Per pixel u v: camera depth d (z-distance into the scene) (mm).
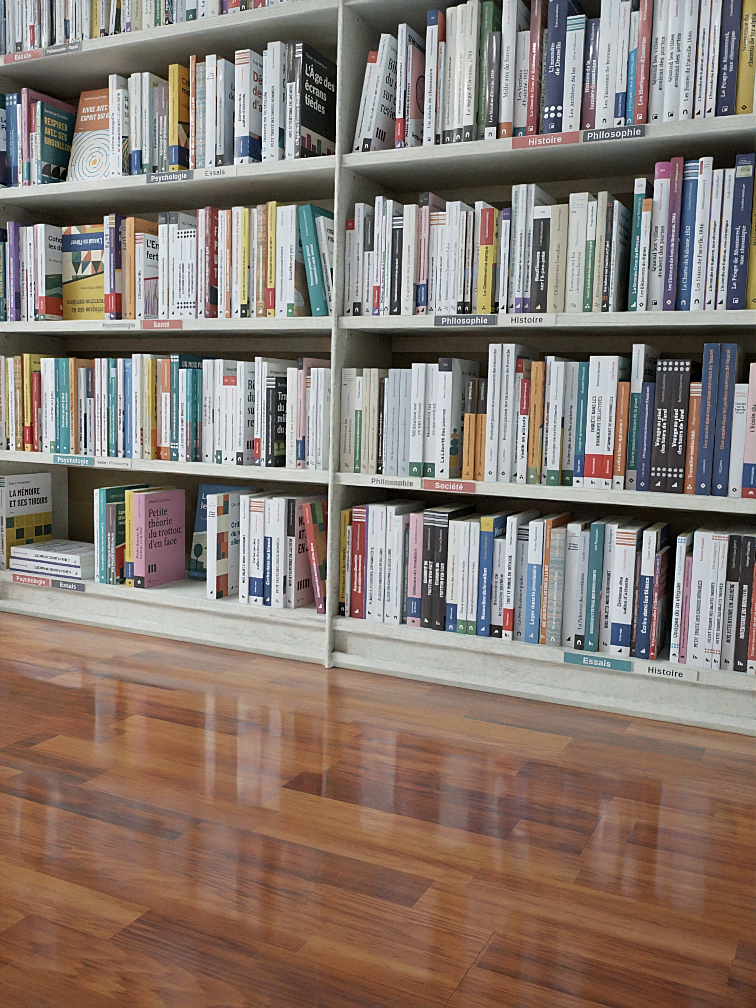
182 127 1901
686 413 1513
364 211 1734
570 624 1639
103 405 2035
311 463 1825
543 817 1194
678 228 1496
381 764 1353
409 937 920
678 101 1478
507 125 1598
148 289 1977
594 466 1587
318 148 1832
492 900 992
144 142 1934
